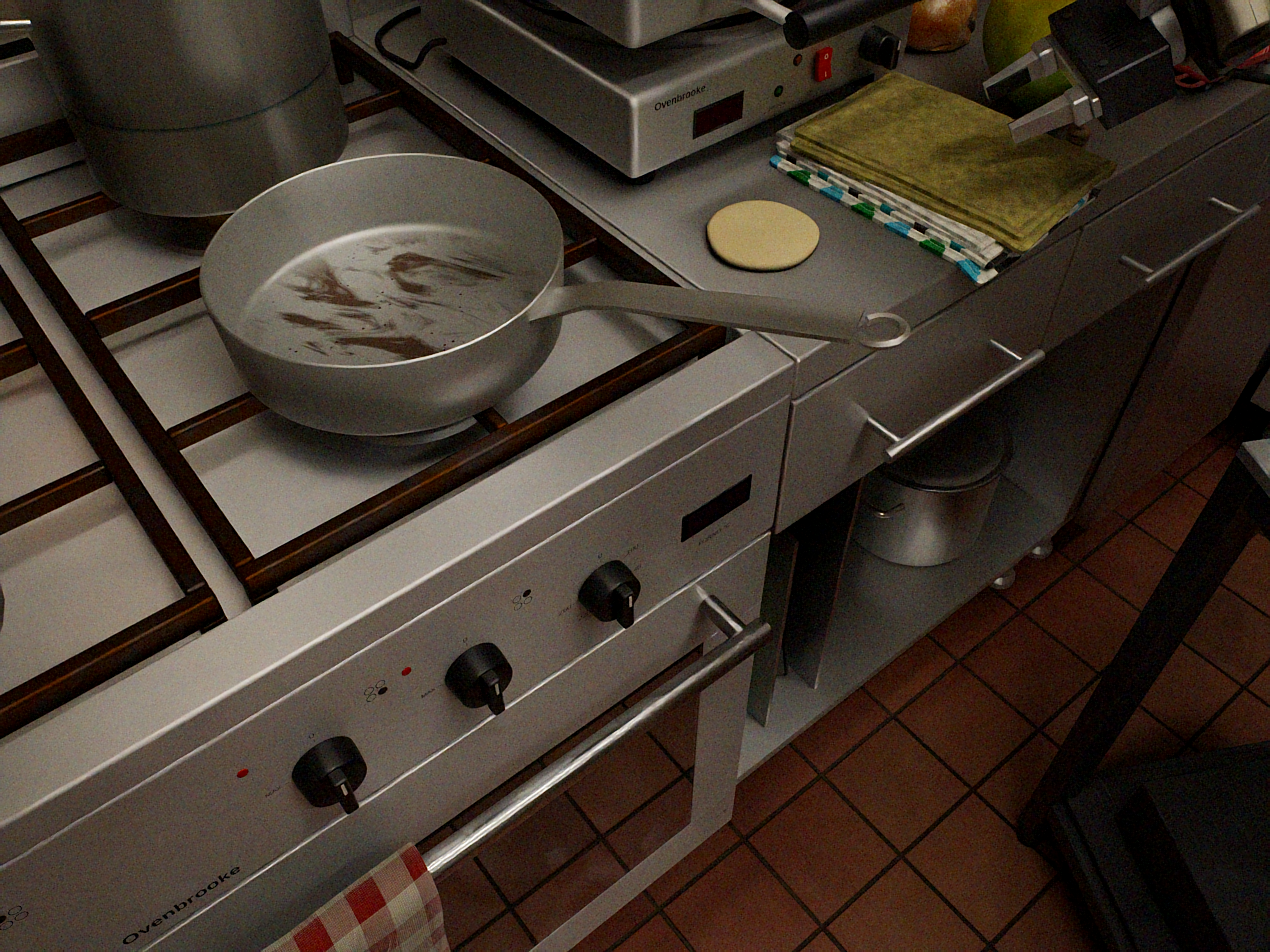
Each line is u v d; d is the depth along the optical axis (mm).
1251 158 1105
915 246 844
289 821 681
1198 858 1168
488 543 643
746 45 882
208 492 651
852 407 850
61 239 913
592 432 704
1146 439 1511
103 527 695
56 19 733
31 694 554
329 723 646
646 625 843
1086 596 1713
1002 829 1450
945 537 1493
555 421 699
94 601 655
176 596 657
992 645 1650
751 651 854
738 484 801
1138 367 1386
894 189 862
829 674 1422
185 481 655
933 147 897
